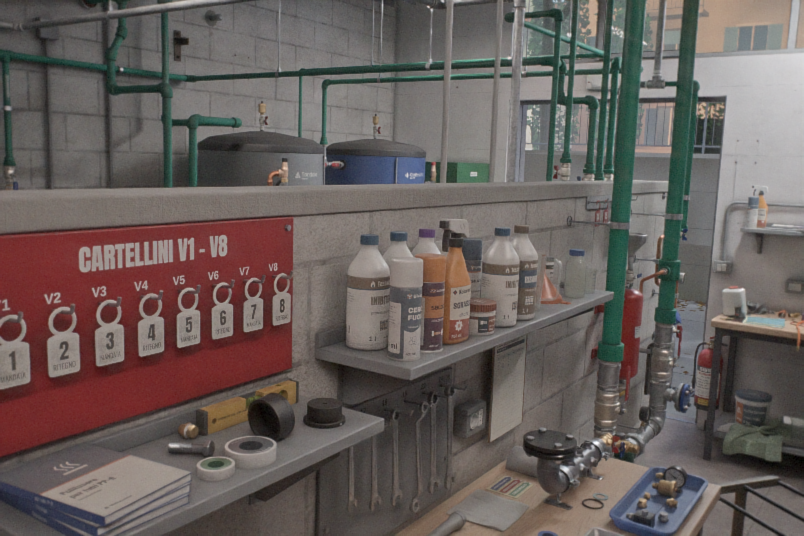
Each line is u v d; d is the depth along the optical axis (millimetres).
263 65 5152
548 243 2475
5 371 975
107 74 3861
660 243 3174
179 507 989
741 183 4939
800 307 4811
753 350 4998
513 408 2309
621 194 2455
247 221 1333
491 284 1768
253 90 5101
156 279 1185
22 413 1026
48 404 1056
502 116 5881
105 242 1103
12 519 943
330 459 1316
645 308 3484
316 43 5567
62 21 3470
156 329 1166
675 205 3005
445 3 2781
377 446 1750
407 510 1893
